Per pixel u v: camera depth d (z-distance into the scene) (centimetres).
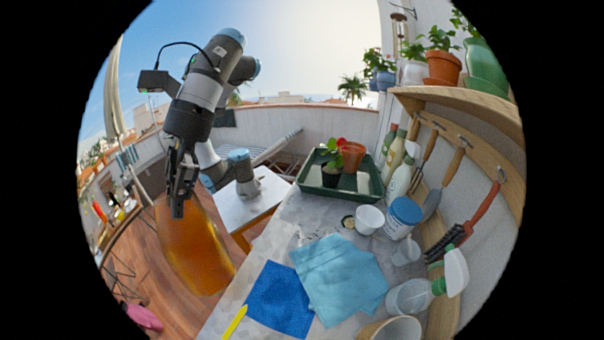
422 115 39.5
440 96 14.1
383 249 28.8
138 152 131.2
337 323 15.3
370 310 16.4
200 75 11.5
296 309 18.7
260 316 16.7
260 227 127.8
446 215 24.8
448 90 10.8
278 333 13.8
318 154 74.0
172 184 12.8
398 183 35.5
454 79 12.2
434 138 27.9
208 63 11.5
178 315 34.9
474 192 14.8
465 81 6.9
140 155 136.6
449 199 25.0
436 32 8.5
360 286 21.3
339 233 34.8
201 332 9.1
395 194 37.1
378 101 135.6
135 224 95.4
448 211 24.3
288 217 40.3
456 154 17.7
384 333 10.4
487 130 9.6
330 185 49.1
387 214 32.6
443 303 7.6
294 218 40.0
